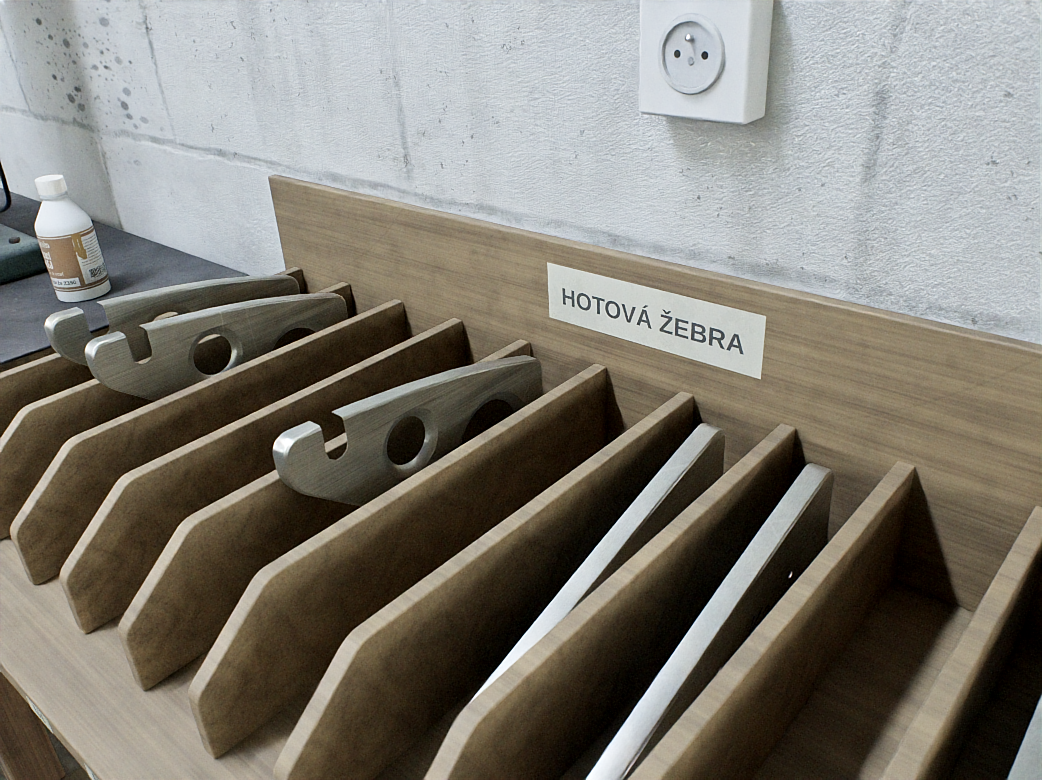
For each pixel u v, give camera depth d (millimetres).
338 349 838
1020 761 418
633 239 704
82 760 532
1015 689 540
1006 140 501
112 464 694
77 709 563
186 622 583
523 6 685
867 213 571
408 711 513
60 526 675
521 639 532
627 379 725
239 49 955
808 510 568
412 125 822
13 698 857
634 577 500
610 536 576
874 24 523
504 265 768
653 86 603
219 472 671
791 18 554
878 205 564
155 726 548
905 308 579
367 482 614
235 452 677
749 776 487
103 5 1109
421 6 755
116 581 630
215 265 1129
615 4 632
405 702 509
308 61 885
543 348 777
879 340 566
